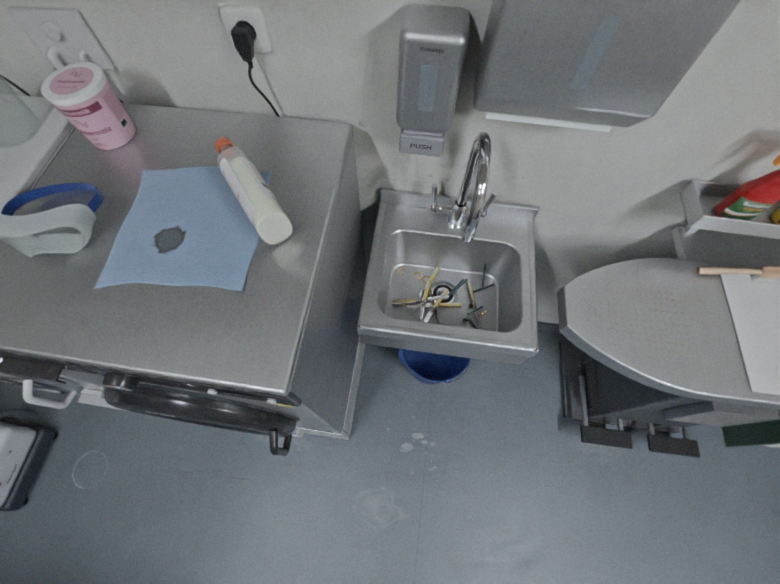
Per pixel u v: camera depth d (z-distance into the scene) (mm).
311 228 667
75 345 572
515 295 979
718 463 1538
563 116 637
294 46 701
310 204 690
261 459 1548
